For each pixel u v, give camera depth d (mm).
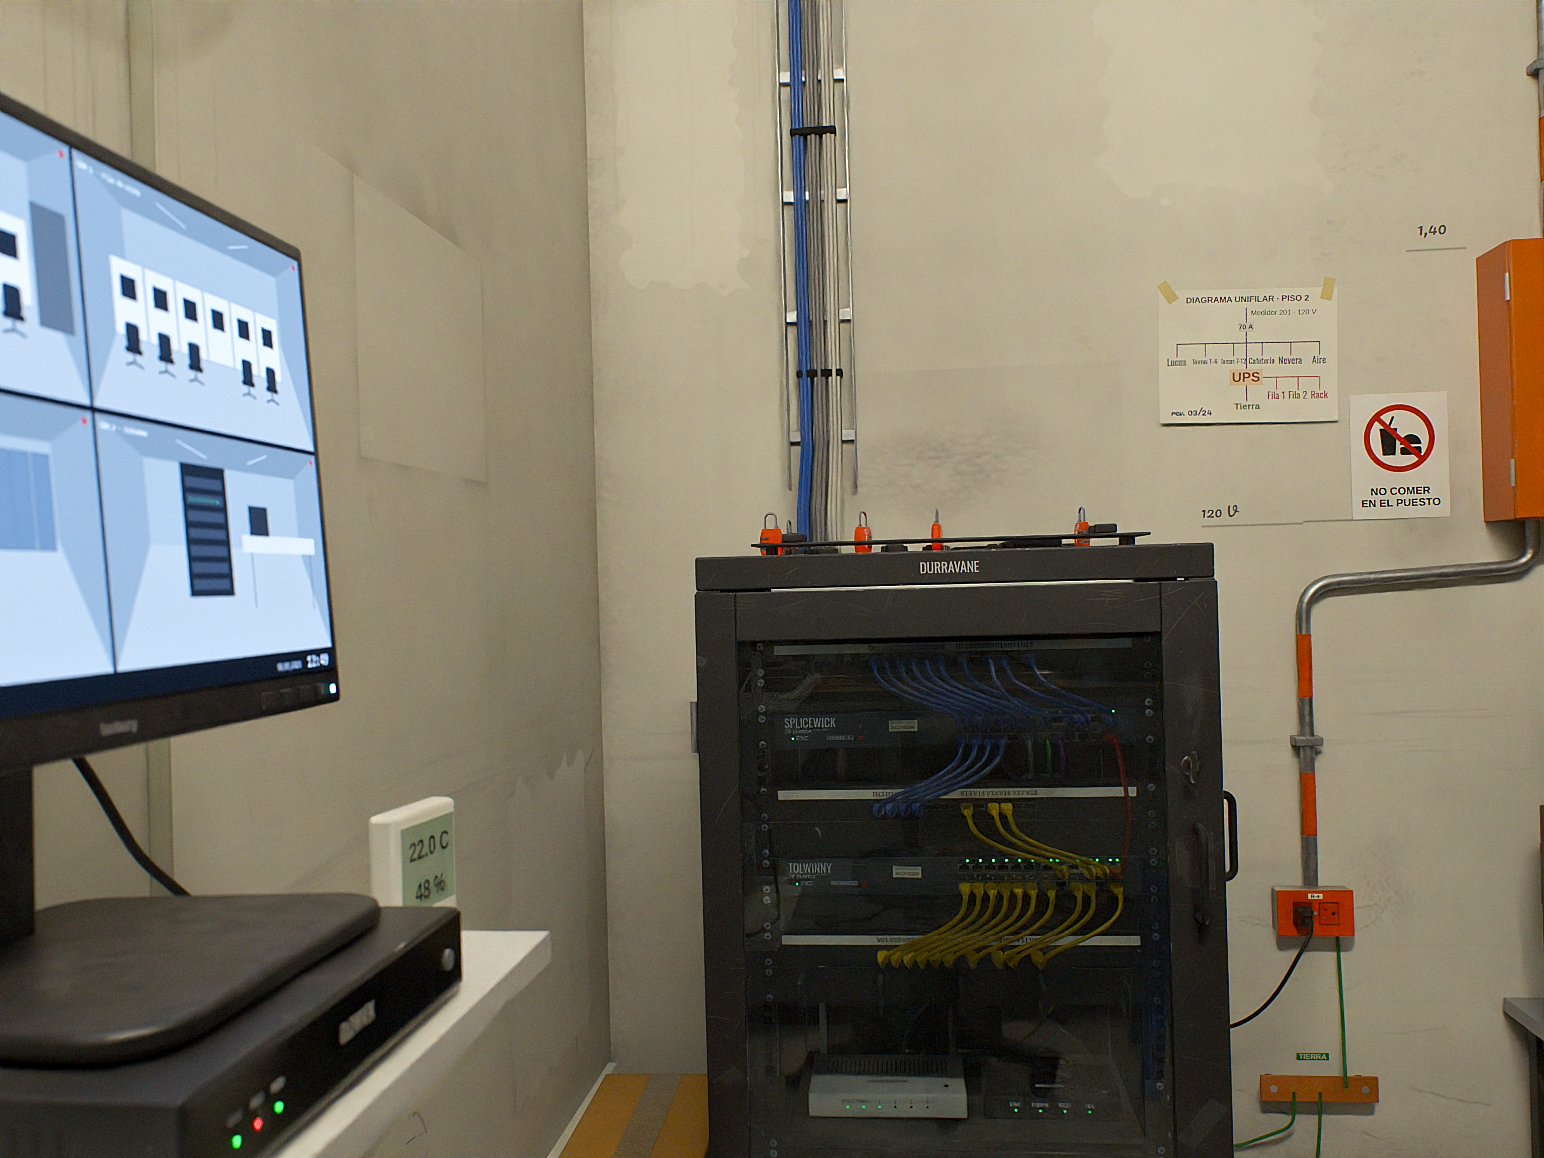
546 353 1992
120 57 936
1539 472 1993
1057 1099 1659
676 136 2259
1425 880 2127
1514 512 2010
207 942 577
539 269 1968
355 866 1282
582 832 2123
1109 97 2181
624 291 2268
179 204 657
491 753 1691
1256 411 2150
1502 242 2115
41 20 852
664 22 2261
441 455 1543
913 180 2215
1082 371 2185
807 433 2194
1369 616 2136
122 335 598
